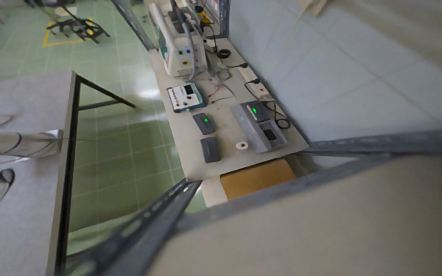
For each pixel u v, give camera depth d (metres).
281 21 0.455
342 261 0.156
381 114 0.304
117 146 1.362
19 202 0.552
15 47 2.066
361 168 0.225
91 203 1.131
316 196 0.187
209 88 0.654
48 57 1.969
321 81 0.408
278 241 0.164
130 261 0.129
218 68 0.719
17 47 2.067
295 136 0.542
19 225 0.517
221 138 0.535
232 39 0.875
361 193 0.189
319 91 0.429
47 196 0.563
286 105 0.624
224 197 0.588
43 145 0.610
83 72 1.836
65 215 0.577
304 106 0.518
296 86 0.514
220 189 0.602
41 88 0.830
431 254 0.160
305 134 0.582
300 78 0.480
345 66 0.331
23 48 2.057
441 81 0.214
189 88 0.593
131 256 0.136
